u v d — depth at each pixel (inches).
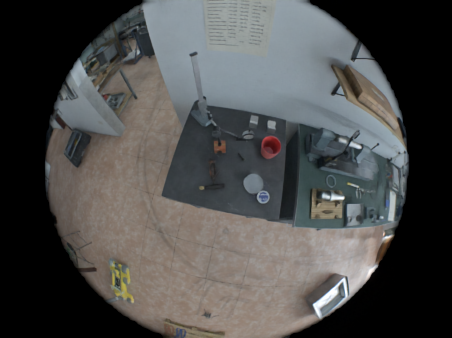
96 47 80.32
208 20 17.86
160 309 44.00
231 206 30.29
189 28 19.83
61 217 54.78
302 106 34.06
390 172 33.48
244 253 57.51
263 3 12.49
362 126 30.91
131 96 80.43
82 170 69.19
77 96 38.28
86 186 65.66
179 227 61.13
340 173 33.57
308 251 56.46
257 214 29.71
